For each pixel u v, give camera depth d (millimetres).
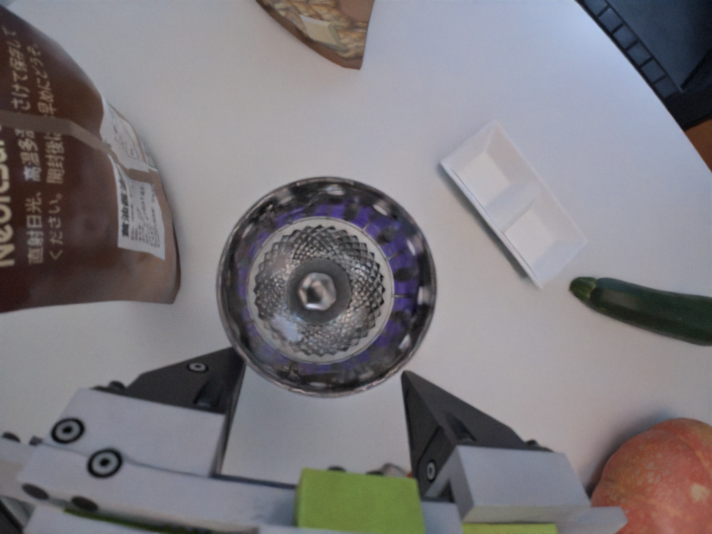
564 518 108
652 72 495
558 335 343
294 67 337
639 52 496
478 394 329
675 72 503
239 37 333
